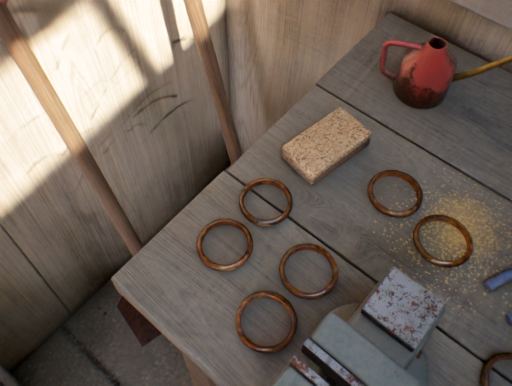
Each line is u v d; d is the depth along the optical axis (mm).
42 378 1401
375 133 794
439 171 758
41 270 1257
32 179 1063
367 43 895
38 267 1242
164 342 1444
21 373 1408
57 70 959
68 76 987
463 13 849
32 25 868
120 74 1093
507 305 654
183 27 1169
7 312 1246
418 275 675
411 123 803
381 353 509
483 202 729
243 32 1266
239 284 669
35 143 1015
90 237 1341
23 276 1217
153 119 1270
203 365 619
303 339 633
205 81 1357
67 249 1292
